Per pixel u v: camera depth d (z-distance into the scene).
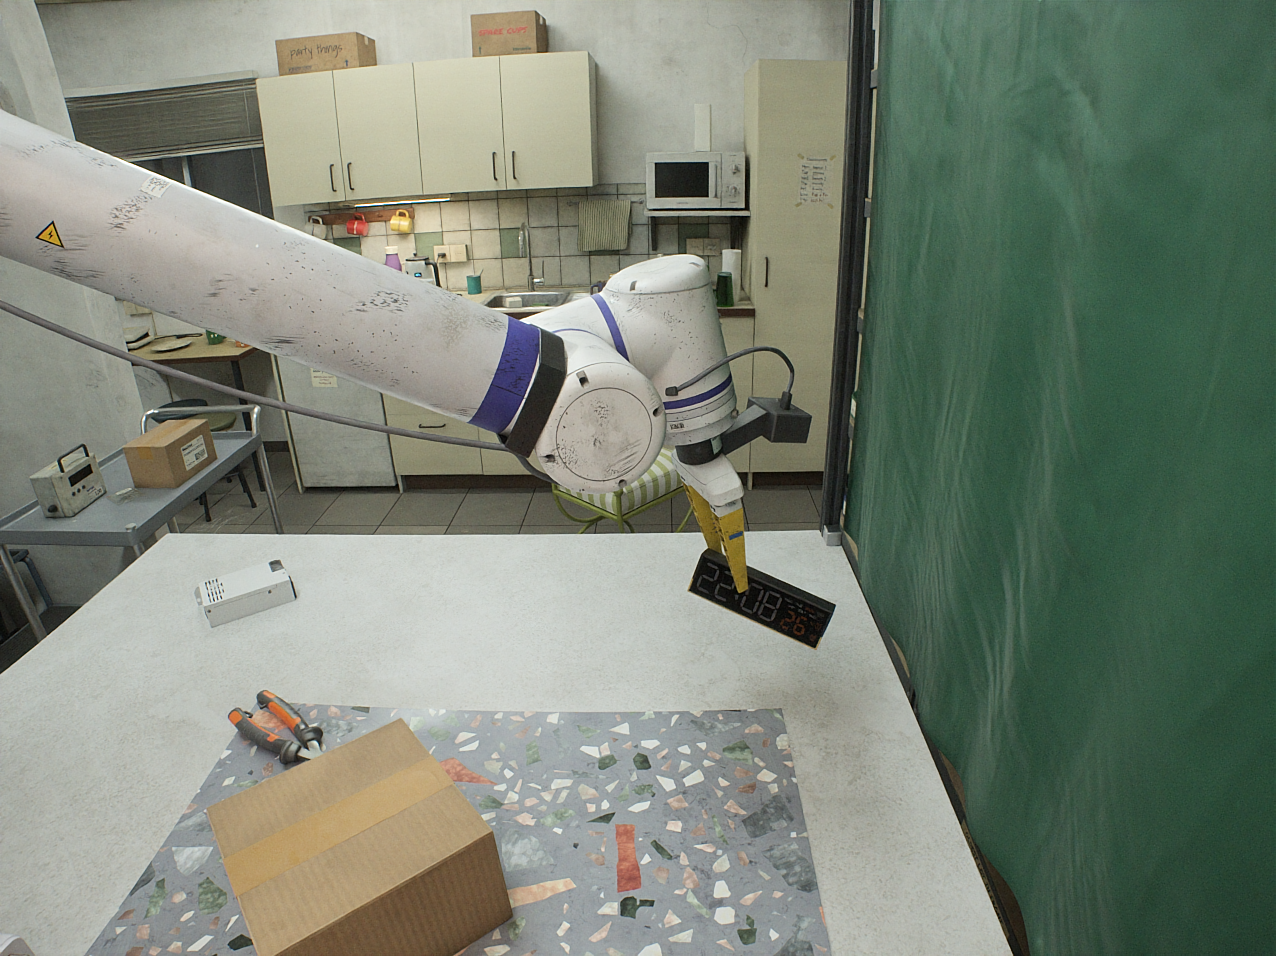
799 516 3.306
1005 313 0.639
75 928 0.581
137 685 0.896
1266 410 0.331
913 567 0.937
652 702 0.901
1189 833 0.377
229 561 1.209
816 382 3.324
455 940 0.574
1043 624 0.575
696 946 0.593
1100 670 0.507
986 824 0.663
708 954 0.585
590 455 0.520
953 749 0.780
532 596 1.123
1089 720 0.518
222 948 0.570
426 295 0.484
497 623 1.057
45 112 1.679
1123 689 0.468
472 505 3.445
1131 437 0.468
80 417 2.000
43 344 1.904
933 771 0.777
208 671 0.932
